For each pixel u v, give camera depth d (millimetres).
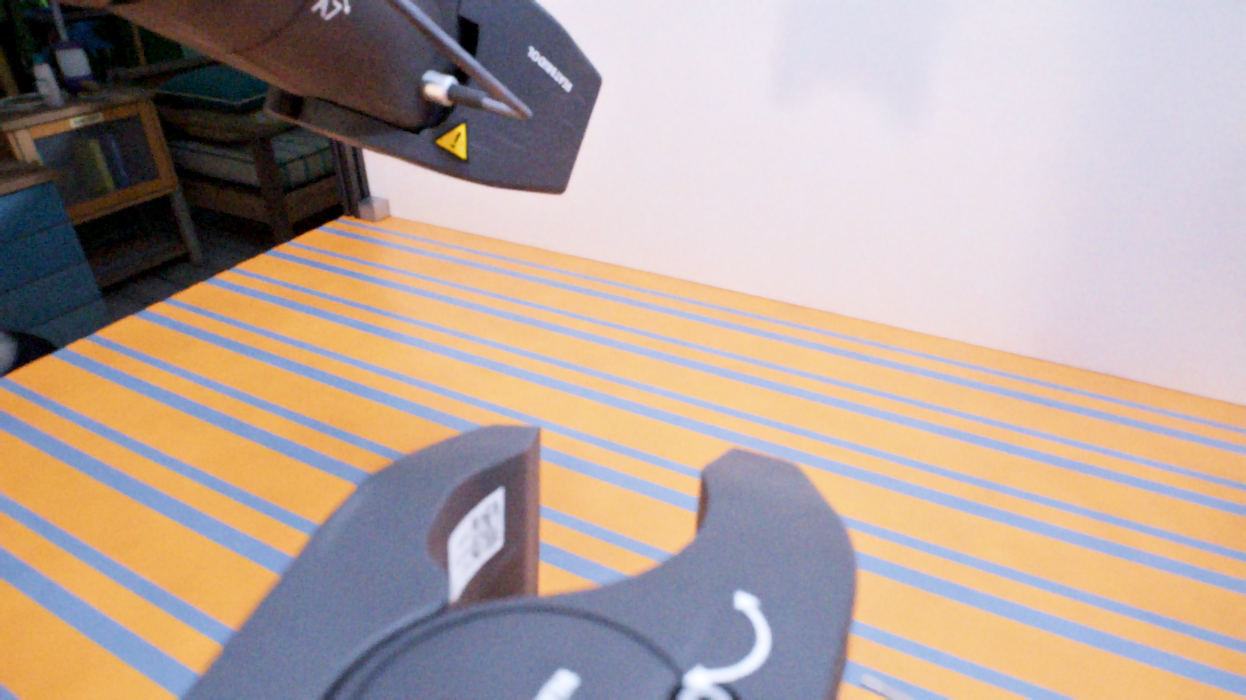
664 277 807
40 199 1760
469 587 126
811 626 85
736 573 95
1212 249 561
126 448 538
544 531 474
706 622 85
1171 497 508
